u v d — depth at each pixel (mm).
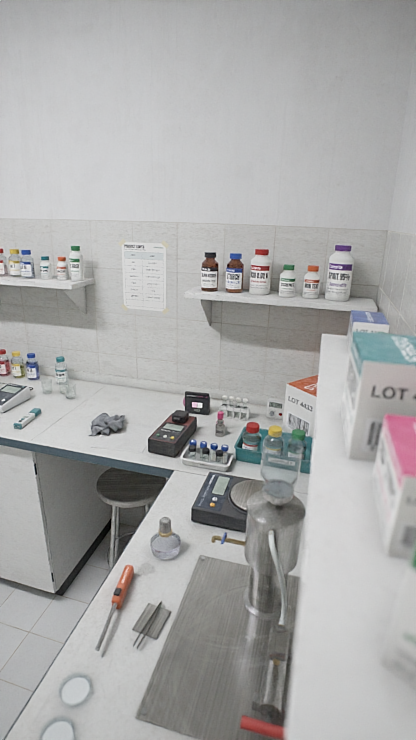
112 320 1967
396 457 370
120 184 1743
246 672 757
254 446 1420
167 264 1805
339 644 285
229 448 1530
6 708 1443
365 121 1439
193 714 686
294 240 1636
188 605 892
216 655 787
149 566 999
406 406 477
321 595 324
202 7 1448
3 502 1710
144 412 1789
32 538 1738
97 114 1671
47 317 2057
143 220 1769
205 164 1629
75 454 1481
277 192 1594
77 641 810
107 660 776
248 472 1388
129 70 1583
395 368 465
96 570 2064
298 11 1379
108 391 1990
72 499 1891
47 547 1738
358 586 332
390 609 312
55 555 1801
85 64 1617
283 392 1861
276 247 1662
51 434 1586
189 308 1846
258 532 790
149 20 1506
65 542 1871
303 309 1716
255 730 630
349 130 1462
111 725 670
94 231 1842
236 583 951
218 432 1600
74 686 725
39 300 2037
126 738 653
